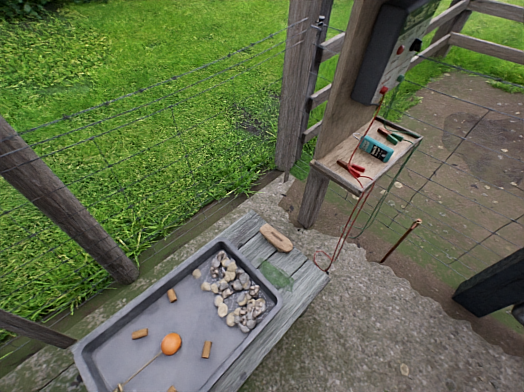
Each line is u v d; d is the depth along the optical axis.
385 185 1.966
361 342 1.348
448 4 3.907
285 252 1.183
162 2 3.830
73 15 3.476
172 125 2.327
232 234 1.234
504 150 2.188
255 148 2.072
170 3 3.815
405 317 1.425
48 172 0.893
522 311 1.300
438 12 3.759
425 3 0.752
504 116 2.453
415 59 2.536
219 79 2.784
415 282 1.535
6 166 0.796
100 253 1.223
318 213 1.681
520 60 2.589
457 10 2.535
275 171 2.056
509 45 3.183
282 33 3.394
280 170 2.059
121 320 0.952
